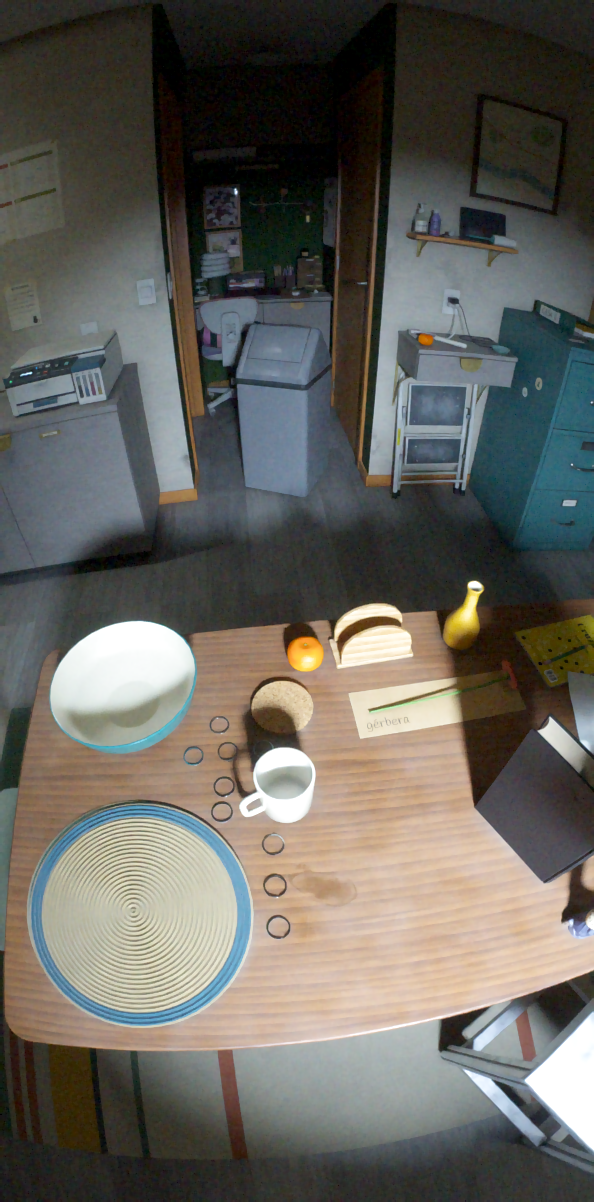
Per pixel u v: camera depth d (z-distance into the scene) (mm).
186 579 2107
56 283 1491
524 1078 560
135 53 743
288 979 564
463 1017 1084
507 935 592
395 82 972
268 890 641
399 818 708
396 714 819
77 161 1090
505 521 2255
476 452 2433
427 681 862
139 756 765
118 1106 898
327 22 850
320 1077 992
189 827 687
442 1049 1027
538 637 921
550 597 2074
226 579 2107
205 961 569
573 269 1643
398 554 2220
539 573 2171
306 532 2310
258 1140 870
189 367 2850
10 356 1685
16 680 1764
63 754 761
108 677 837
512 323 1787
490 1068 696
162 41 837
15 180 1070
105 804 711
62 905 601
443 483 2594
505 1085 945
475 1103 920
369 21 818
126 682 844
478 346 1821
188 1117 901
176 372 1938
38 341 1671
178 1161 812
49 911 593
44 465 1680
